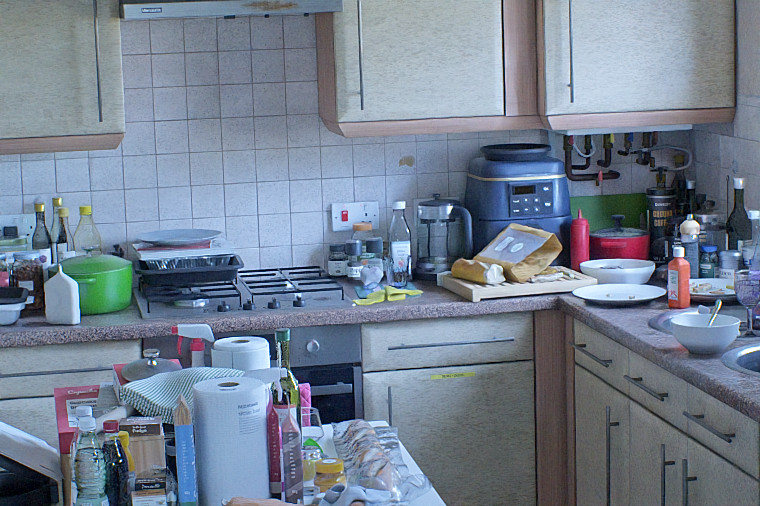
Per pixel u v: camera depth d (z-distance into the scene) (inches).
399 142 207.64
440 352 188.72
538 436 192.43
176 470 140.07
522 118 197.85
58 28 185.55
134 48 199.60
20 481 171.18
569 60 194.41
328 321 184.45
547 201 199.28
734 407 142.04
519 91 196.99
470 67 195.43
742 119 198.06
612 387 177.42
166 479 144.69
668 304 180.33
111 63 187.23
